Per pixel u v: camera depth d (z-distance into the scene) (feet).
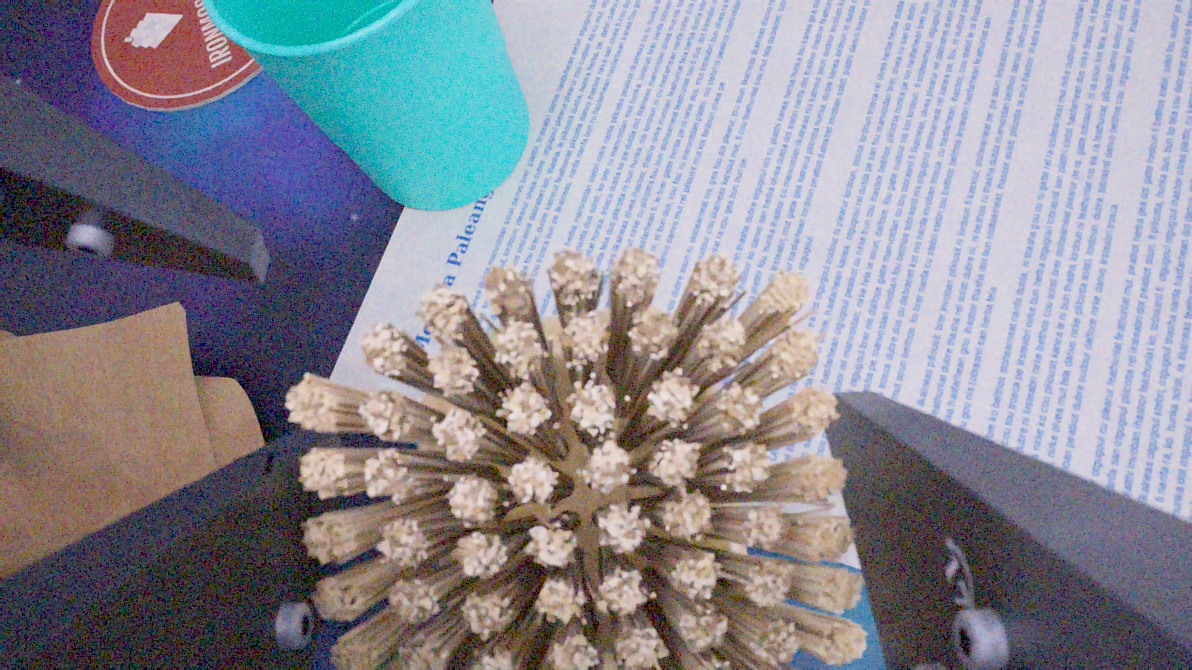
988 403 0.826
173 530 0.305
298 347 0.990
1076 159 0.891
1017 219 0.881
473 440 0.398
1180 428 0.788
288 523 0.391
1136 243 0.851
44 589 0.258
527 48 1.071
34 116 0.353
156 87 1.158
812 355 0.399
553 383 0.456
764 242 0.925
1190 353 0.807
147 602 0.272
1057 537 0.241
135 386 0.938
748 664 0.448
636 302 0.402
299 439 0.438
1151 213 0.858
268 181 1.078
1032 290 0.855
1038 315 0.845
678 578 0.418
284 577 0.382
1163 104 0.893
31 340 0.952
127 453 0.942
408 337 0.402
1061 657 0.231
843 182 0.931
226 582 0.327
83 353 0.955
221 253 0.411
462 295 0.395
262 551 0.361
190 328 1.027
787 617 0.459
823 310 0.888
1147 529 0.243
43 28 1.247
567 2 1.083
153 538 0.298
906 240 0.896
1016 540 0.253
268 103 1.120
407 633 0.447
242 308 1.022
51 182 0.356
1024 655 0.253
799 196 0.935
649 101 1.012
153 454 0.937
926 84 0.952
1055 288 0.851
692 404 0.402
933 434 0.359
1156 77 0.905
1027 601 0.249
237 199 1.078
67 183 0.360
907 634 0.360
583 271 0.390
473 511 0.398
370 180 1.050
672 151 0.983
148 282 1.061
